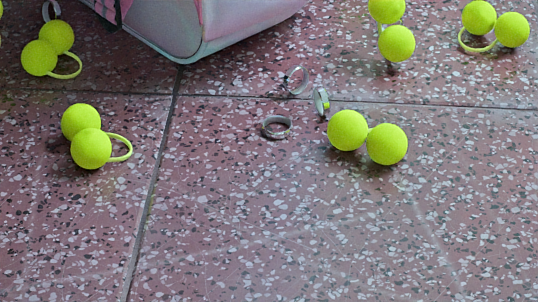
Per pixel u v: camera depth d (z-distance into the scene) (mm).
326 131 830
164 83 882
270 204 764
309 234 739
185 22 864
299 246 730
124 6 902
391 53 877
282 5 863
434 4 978
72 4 984
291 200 767
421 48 921
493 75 888
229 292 697
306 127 834
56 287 701
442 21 955
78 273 711
